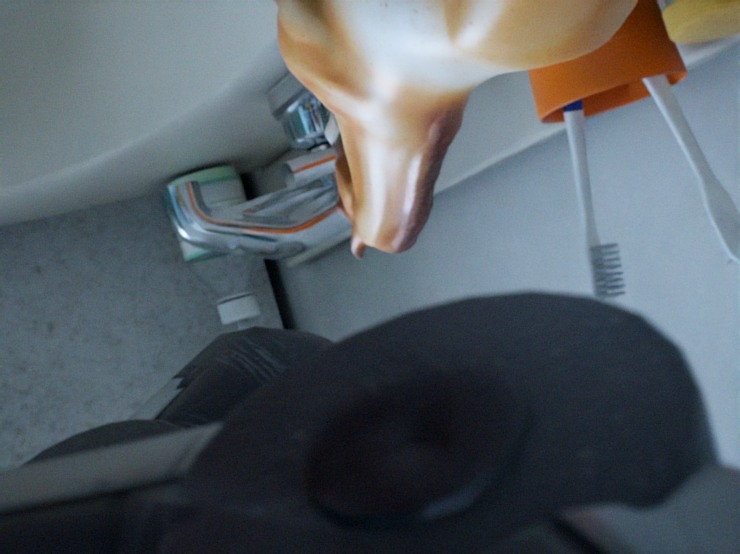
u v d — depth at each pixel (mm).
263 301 1131
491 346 55
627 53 542
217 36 757
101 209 1081
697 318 674
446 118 339
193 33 779
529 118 730
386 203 372
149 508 53
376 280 992
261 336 129
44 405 1028
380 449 50
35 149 864
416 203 366
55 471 61
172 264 1100
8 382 1018
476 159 789
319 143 826
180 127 835
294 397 57
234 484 52
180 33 790
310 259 1062
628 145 692
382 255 973
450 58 303
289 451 53
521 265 811
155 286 1090
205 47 773
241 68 747
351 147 372
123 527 53
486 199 829
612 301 736
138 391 1065
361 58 332
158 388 1073
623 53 542
